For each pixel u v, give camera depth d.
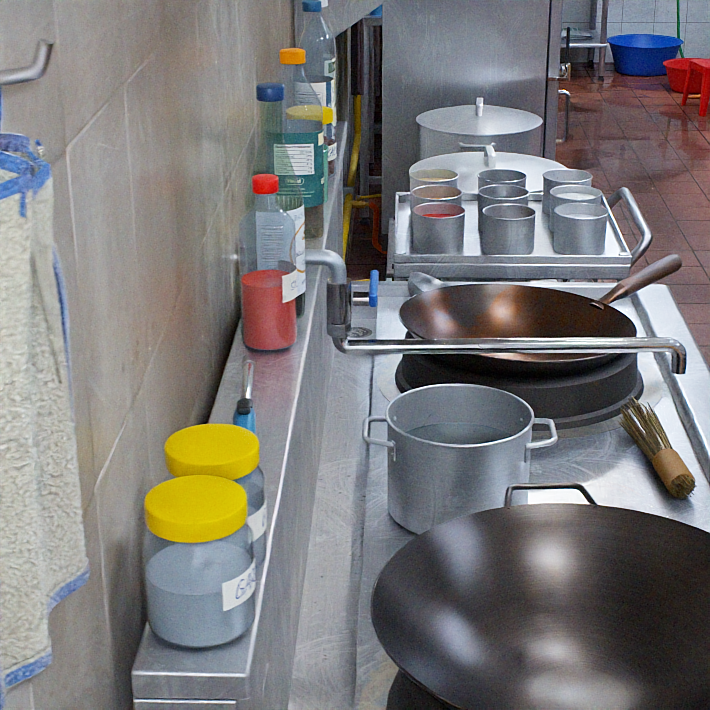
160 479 1.302
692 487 2.025
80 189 0.972
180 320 1.399
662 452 2.085
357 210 6.076
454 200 3.017
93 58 1.009
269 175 1.596
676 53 8.696
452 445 1.862
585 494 1.751
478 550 1.695
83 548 0.766
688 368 2.415
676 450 2.181
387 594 1.571
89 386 1.005
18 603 0.663
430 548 1.663
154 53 1.255
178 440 1.171
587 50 9.078
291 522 1.693
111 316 1.078
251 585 1.093
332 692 1.693
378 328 2.664
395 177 4.567
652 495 2.046
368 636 1.717
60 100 0.915
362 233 5.775
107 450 1.067
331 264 1.869
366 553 1.899
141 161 1.195
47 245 0.650
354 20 2.781
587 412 2.270
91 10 1.001
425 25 4.379
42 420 0.707
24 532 0.653
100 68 1.032
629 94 8.215
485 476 1.886
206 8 1.573
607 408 2.290
